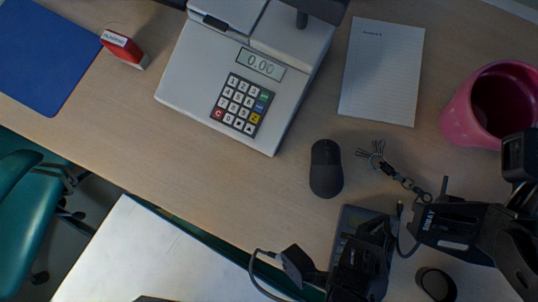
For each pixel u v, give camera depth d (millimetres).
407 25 598
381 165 543
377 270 388
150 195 542
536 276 208
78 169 1299
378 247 339
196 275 621
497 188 548
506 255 238
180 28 593
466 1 607
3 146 843
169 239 632
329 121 566
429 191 546
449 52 590
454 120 493
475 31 597
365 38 587
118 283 617
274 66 514
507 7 606
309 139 560
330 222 536
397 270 524
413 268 525
